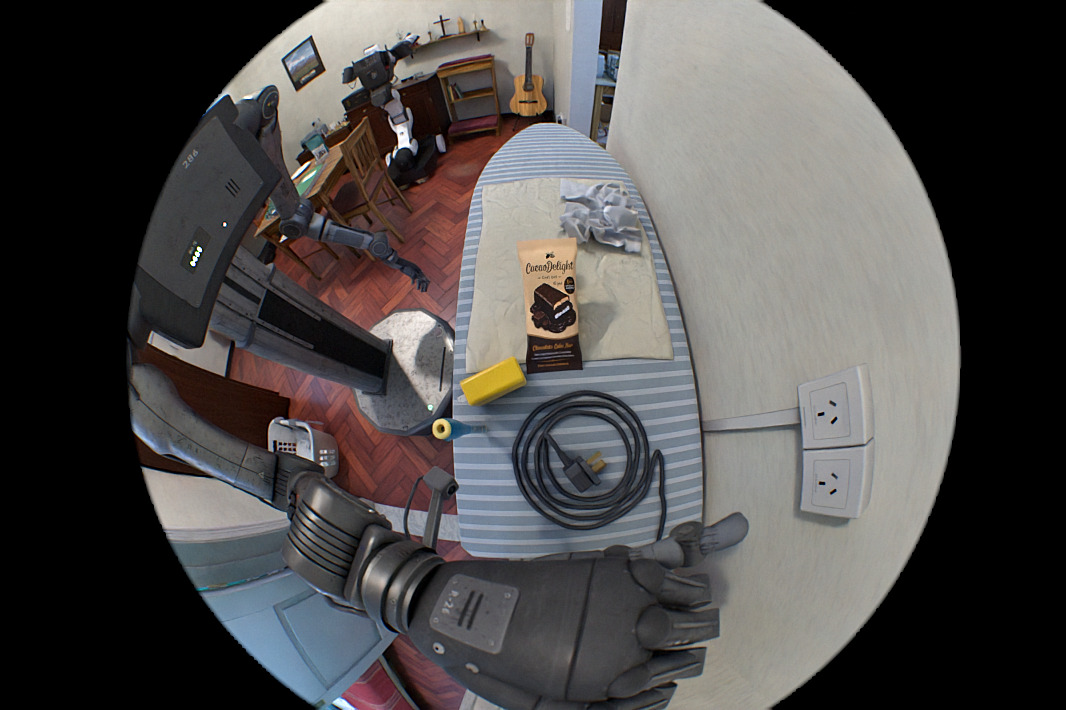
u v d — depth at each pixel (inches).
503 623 2.48
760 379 9.17
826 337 5.21
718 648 5.57
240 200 5.56
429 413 37.26
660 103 11.59
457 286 54.79
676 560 3.56
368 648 18.19
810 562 3.59
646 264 15.49
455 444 12.79
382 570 3.17
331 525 3.77
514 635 2.26
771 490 7.48
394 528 40.33
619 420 12.97
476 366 13.80
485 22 31.01
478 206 17.34
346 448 44.89
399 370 39.21
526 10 27.08
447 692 22.60
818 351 5.65
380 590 2.79
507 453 12.62
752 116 5.06
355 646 15.49
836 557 2.40
